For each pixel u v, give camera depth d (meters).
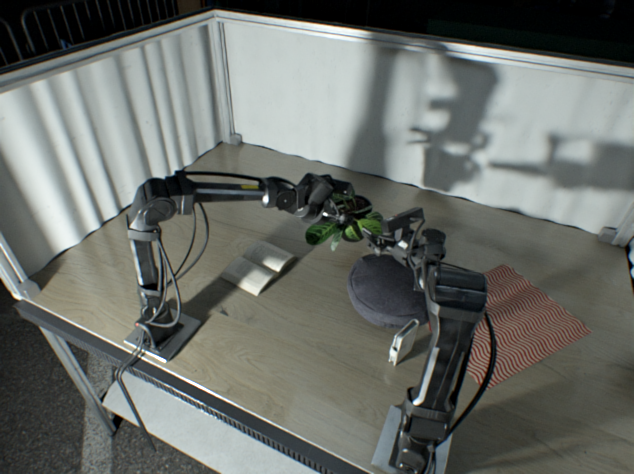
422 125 1.511
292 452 0.870
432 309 0.652
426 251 0.928
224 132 1.881
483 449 0.869
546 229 1.461
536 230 1.455
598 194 1.378
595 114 1.254
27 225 1.175
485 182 1.519
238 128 1.893
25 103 1.073
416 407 0.736
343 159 1.740
